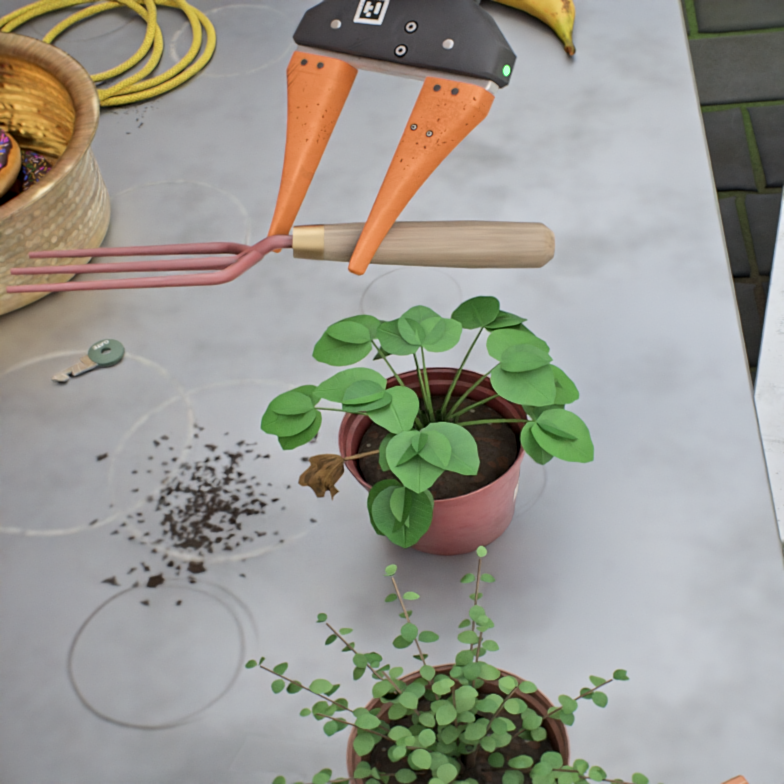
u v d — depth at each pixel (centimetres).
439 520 83.5
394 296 102.1
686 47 115.1
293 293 103.4
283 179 84.1
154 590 89.3
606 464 91.4
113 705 84.7
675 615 84.4
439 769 67.8
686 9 244.5
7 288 80.3
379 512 76.9
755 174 219.0
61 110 108.6
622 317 98.7
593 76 114.2
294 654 85.5
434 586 87.3
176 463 95.1
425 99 80.5
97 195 106.0
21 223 98.9
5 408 99.7
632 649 83.4
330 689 70.4
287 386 98.1
